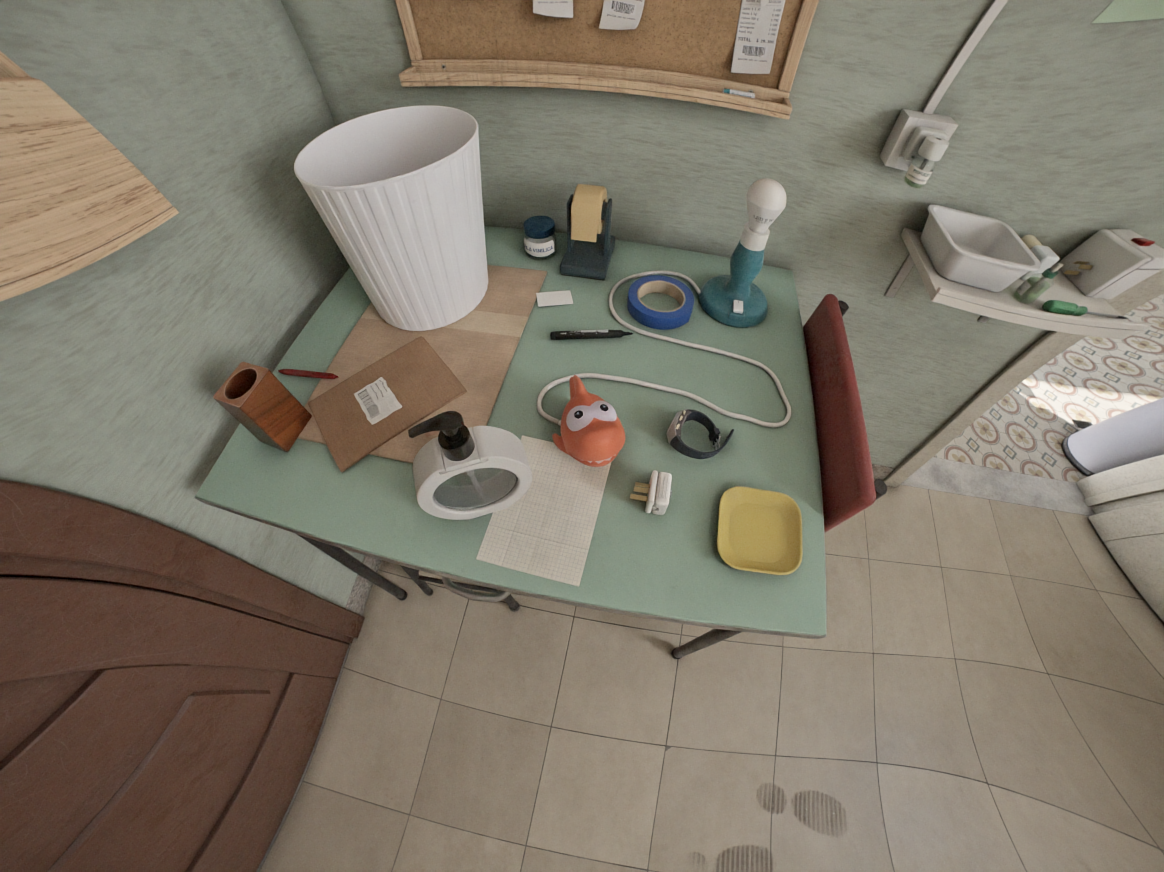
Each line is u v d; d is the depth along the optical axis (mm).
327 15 573
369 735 968
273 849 833
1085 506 1380
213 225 537
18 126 347
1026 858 874
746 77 558
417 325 682
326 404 610
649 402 638
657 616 481
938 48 489
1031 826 900
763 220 595
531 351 684
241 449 571
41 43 394
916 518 1348
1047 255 595
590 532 531
